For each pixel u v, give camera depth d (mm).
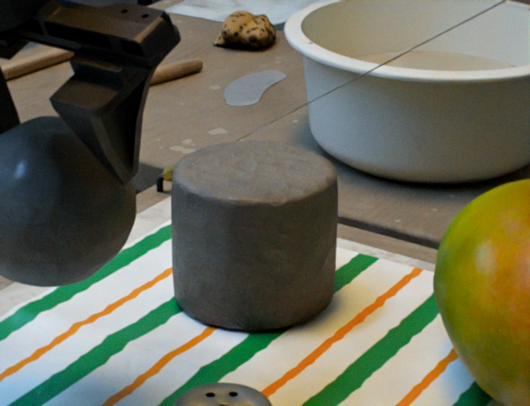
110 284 825
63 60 1281
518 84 975
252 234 744
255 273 754
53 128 632
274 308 765
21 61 1244
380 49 1160
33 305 796
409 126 981
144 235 891
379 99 980
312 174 772
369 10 1146
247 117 1151
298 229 750
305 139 1105
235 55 1313
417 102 970
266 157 794
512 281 639
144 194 962
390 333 775
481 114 976
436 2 1154
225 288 760
